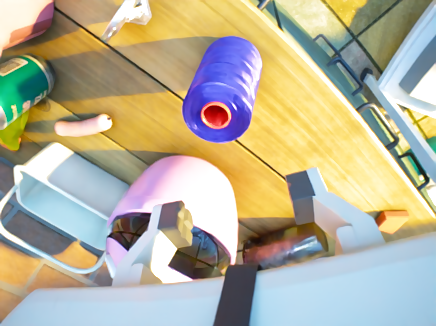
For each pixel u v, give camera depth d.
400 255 0.055
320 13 0.912
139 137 0.370
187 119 0.189
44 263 0.460
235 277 0.069
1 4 0.190
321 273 0.061
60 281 0.460
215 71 0.179
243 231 0.486
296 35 0.536
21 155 0.475
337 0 0.862
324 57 0.711
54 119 0.380
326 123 0.291
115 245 0.262
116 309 0.074
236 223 0.323
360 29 0.913
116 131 0.371
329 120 0.287
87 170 0.416
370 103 0.395
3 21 0.198
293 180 0.101
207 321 0.062
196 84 0.173
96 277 0.512
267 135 0.322
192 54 0.268
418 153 0.601
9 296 0.392
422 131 1.151
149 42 0.266
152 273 0.099
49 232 0.497
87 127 0.345
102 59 0.291
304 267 0.065
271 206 0.417
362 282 0.055
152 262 0.106
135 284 0.088
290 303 0.058
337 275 0.059
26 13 0.217
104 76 0.308
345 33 0.940
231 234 0.295
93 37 0.273
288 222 0.439
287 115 0.296
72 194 0.372
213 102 0.175
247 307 0.059
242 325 0.055
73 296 0.084
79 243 0.530
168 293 0.073
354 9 0.868
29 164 0.355
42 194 0.469
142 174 0.331
